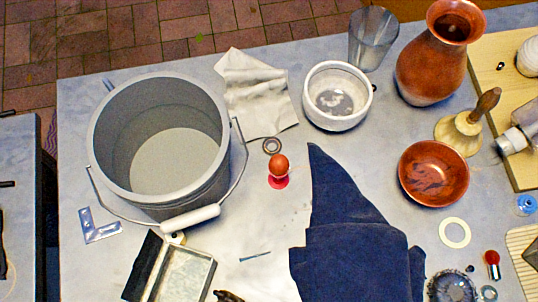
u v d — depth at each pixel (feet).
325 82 2.842
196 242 2.579
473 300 2.346
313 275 2.396
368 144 2.777
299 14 6.563
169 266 2.529
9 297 2.805
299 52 3.017
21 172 3.096
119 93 2.240
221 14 6.583
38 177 3.125
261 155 2.761
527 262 2.497
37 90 6.178
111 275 2.520
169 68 2.987
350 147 2.771
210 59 3.007
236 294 2.475
